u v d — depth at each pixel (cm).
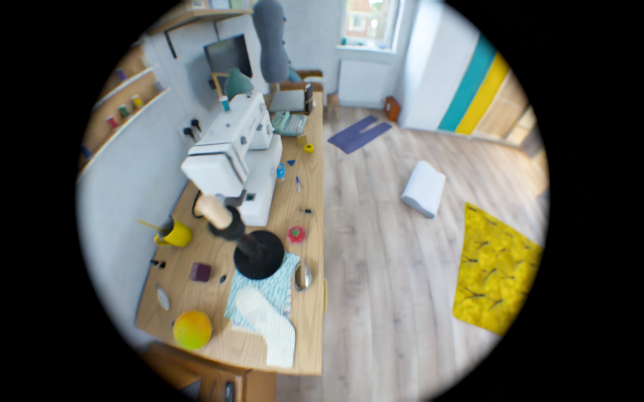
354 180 161.9
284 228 53.9
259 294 41.5
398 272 111.3
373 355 80.8
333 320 95.2
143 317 34.6
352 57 190.3
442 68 138.4
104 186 31.3
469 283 99.3
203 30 60.2
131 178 41.0
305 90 81.6
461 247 118.0
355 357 80.9
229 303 40.0
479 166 176.5
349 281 109.6
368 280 109.4
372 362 78.2
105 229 31.3
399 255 118.6
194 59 61.1
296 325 37.7
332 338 88.6
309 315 39.1
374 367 76.2
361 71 198.5
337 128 214.6
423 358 75.3
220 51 60.0
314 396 67.1
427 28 118.4
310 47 181.9
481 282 98.0
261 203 49.2
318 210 57.6
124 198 38.5
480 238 119.5
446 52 122.6
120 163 36.3
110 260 31.7
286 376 74.7
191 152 33.6
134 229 42.0
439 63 134.6
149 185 48.8
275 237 51.1
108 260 31.0
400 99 211.4
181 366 32.9
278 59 104.7
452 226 130.0
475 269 104.4
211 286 42.8
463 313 87.3
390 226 132.9
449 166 174.6
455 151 192.1
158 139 51.1
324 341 87.7
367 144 194.7
